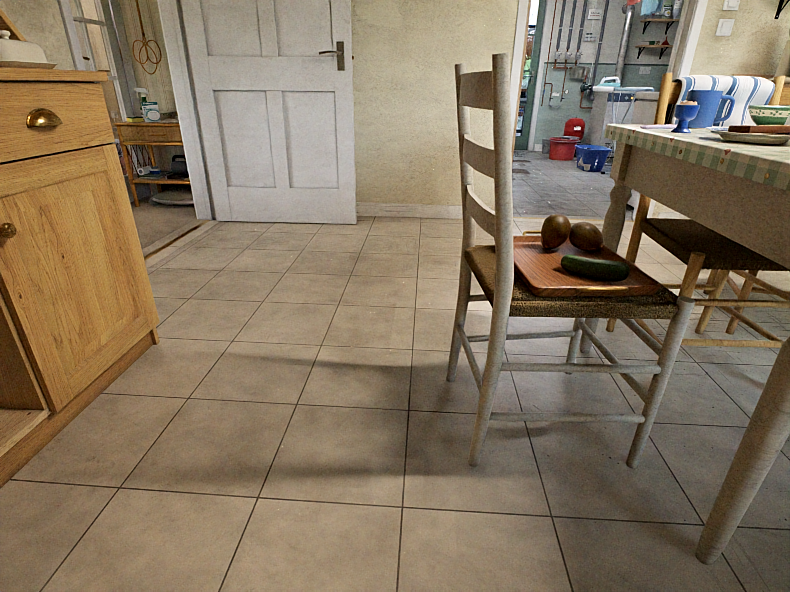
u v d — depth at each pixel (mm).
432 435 1191
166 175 3291
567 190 4106
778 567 866
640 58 6078
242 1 2454
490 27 2649
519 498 1011
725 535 823
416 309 1865
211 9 2477
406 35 2696
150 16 3130
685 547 904
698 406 1314
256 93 2658
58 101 1088
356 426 1219
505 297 888
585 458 1123
